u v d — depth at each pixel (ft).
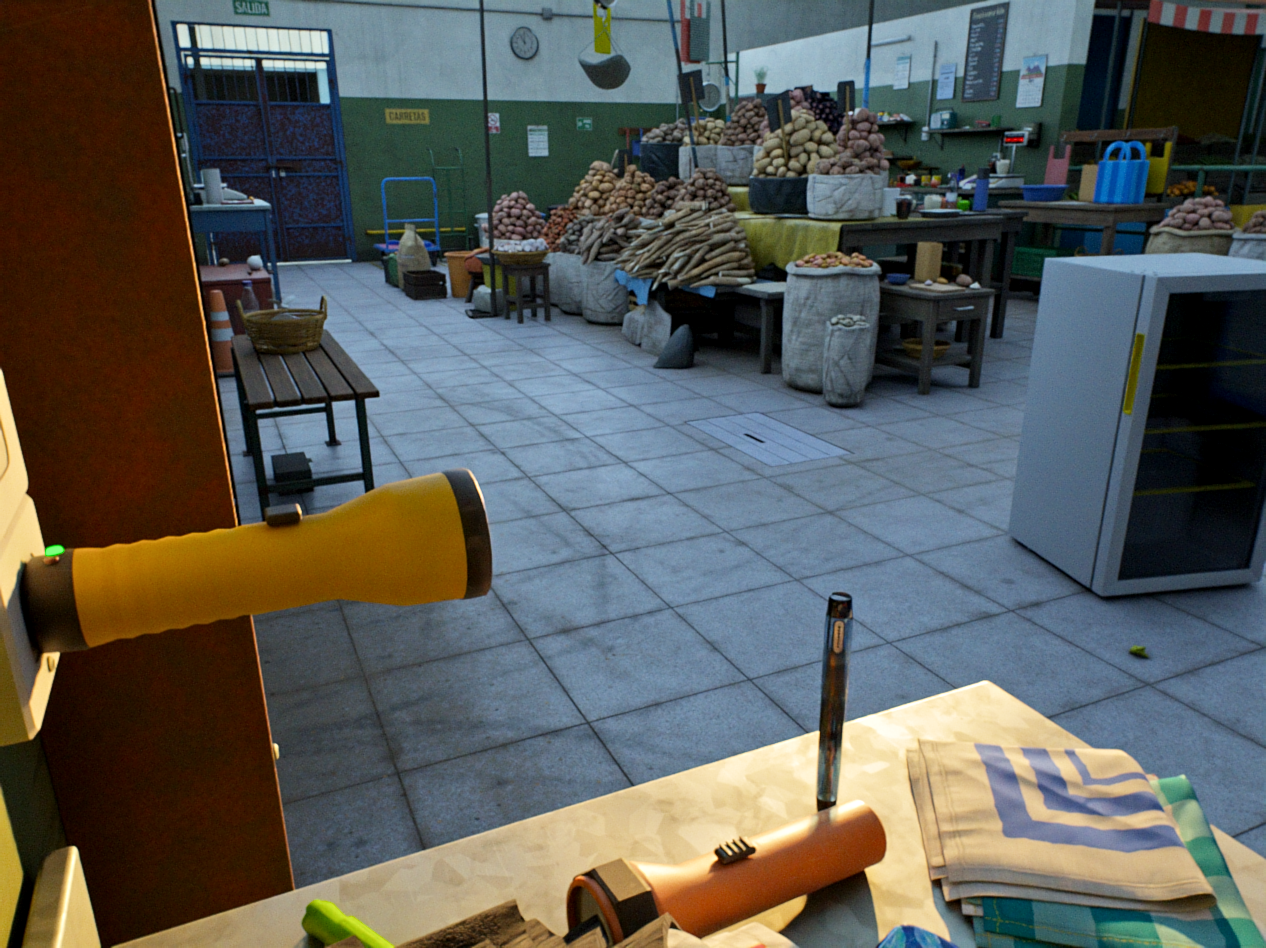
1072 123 25.309
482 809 5.605
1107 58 32.703
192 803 1.681
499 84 36.481
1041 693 6.769
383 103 34.943
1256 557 8.298
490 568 1.150
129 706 1.583
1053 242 26.049
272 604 1.088
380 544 1.102
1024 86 25.917
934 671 7.065
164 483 1.501
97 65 1.305
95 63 1.304
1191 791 1.664
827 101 23.226
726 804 1.745
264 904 1.523
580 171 38.854
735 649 7.402
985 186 18.533
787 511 10.289
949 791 1.724
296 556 1.081
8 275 1.334
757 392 15.550
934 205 17.785
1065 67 24.705
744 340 20.021
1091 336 8.035
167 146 1.367
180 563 1.039
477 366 17.706
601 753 6.121
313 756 6.123
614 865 1.346
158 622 1.039
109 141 1.336
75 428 1.425
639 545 9.414
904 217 16.825
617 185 24.380
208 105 32.727
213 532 1.084
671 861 1.605
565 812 1.727
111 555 1.026
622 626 7.782
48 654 1.055
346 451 12.562
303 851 5.284
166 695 1.603
